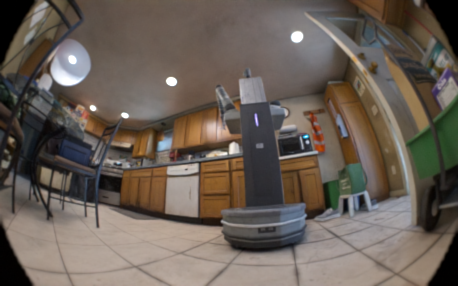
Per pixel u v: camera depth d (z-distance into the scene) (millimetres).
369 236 408
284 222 674
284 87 2283
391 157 1005
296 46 1511
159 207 1922
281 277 349
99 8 638
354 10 748
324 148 1856
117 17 879
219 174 1779
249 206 807
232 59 1782
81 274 137
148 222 1442
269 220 698
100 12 695
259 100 1116
